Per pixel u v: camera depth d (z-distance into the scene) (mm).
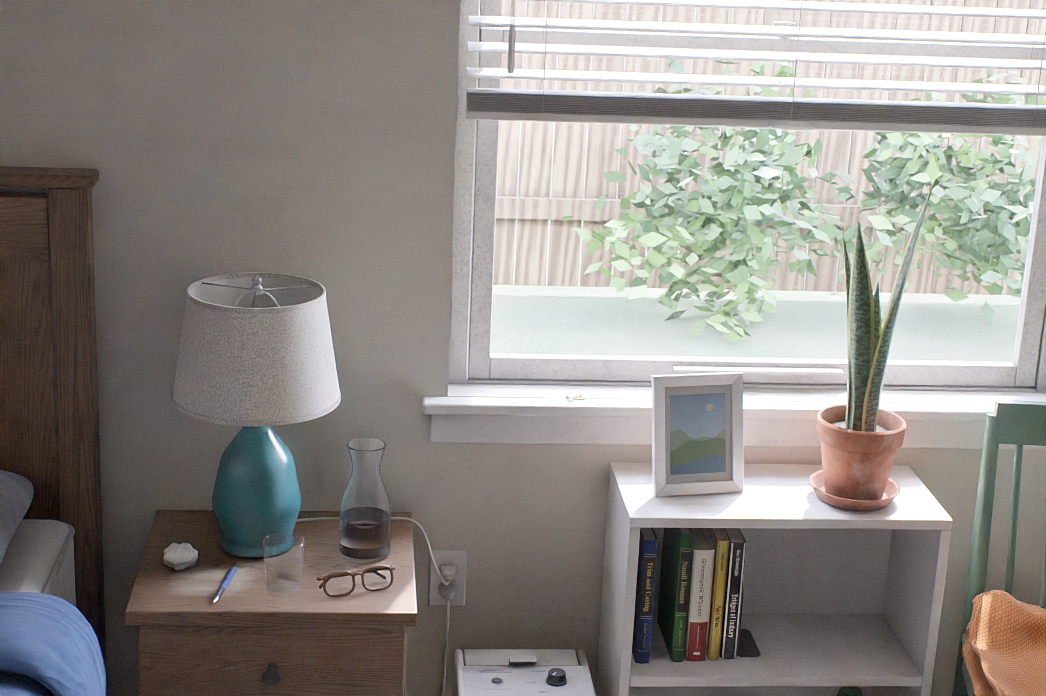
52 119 2923
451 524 3203
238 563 2921
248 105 2943
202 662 2785
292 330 2788
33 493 2973
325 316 2861
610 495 3163
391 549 3004
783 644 3165
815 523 2960
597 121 2986
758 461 3217
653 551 3006
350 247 3031
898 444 2975
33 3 2864
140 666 2779
